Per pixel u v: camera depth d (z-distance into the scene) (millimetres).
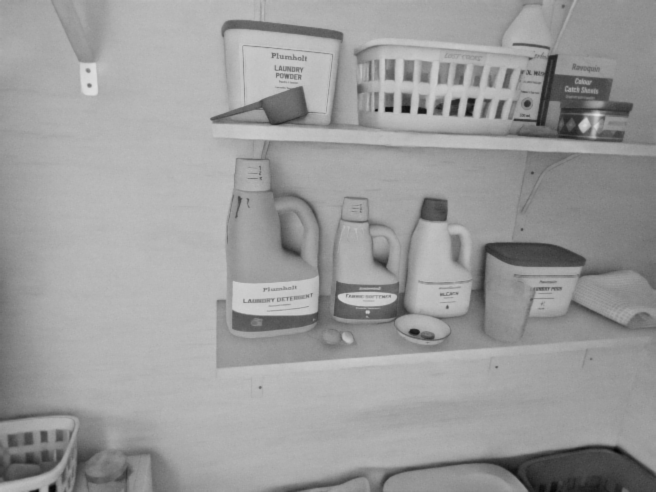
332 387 996
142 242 812
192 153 787
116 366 868
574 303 959
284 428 999
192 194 807
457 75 808
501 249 894
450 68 632
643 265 1100
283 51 616
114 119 744
